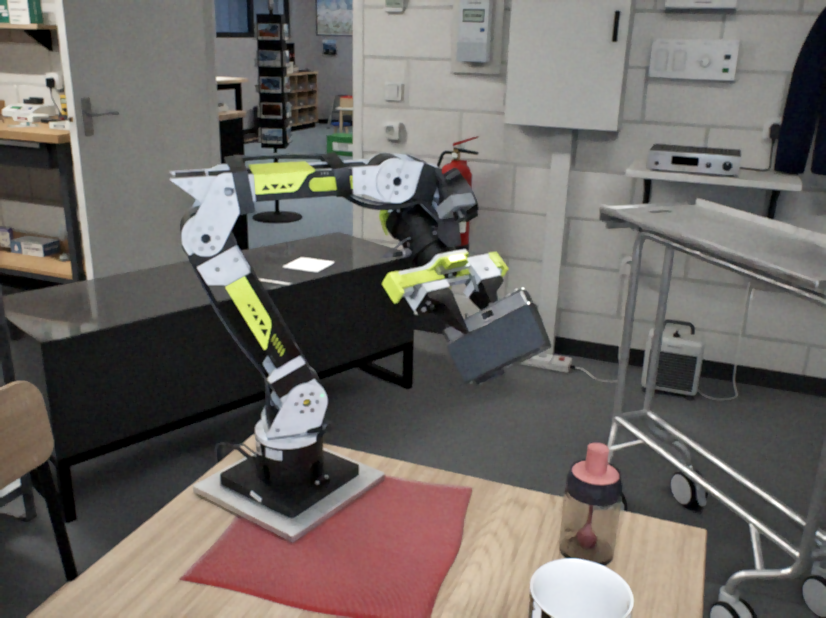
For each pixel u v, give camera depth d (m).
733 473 2.099
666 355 3.126
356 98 3.569
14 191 4.507
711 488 2.022
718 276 3.222
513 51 3.118
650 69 3.052
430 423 2.899
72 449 2.212
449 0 3.284
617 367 3.440
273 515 1.035
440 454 2.687
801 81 2.800
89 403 2.213
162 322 2.310
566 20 3.011
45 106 4.085
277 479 1.070
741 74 2.971
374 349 2.975
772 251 1.814
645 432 2.876
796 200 3.031
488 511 1.083
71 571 1.352
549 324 3.510
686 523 2.340
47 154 3.600
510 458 2.674
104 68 3.256
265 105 5.643
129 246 3.548
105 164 3.344
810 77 2.777
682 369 3.120
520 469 2.607
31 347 2.139
